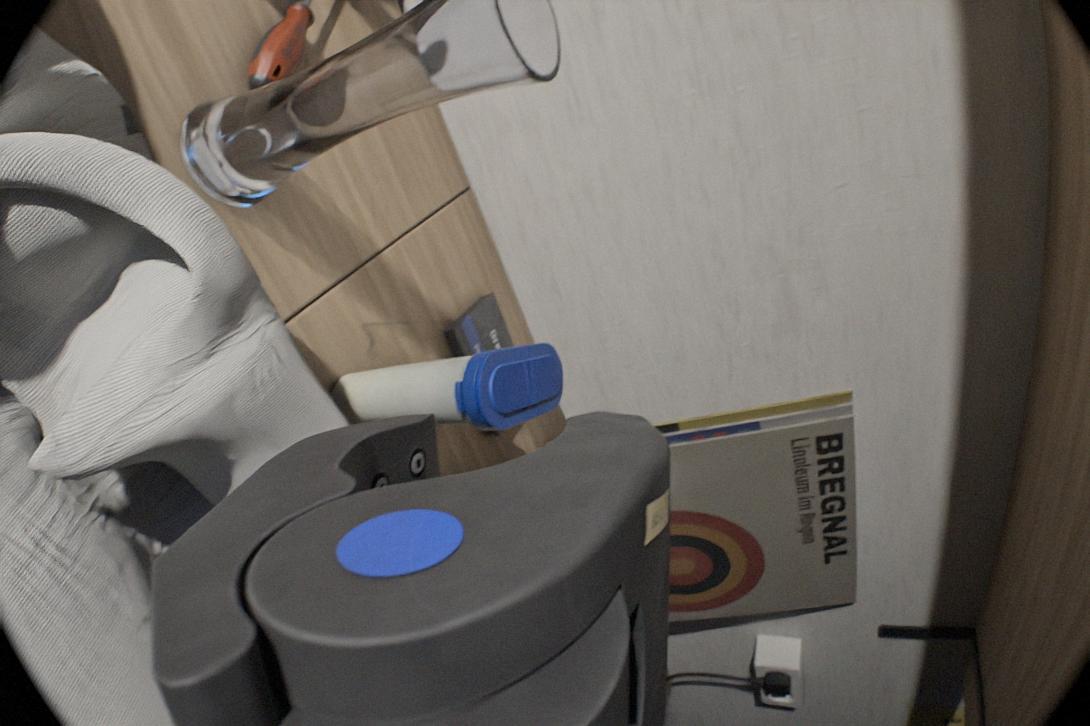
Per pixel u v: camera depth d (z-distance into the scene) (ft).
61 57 0.576
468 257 1.598
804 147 1.284
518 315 1.829
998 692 1.567
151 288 0.641
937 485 1.696
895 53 1.095
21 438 0.546
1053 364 1.181
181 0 0.854
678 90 1.313
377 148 1.294
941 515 1.758
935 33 1.041
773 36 1.169
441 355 1.452
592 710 0.197
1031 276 1.238
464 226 1.593
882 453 1.705
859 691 2.557
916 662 2.269
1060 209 1.046
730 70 1.244
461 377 0.939
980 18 0.986
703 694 3.118
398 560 0.230
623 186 1.509
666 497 0.351
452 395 0.953
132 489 0.704
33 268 0.533
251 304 0.721
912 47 1.075
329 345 1.128
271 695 0.189
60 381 0.591
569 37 1.328
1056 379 1.167
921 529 1.824
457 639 0.192
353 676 0.184
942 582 1.933
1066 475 1.118
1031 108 1.040
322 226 1.133
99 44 0.729
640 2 1.225
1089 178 0.876
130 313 0.625
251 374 0.668
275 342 0.733
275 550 0.241
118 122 0.708
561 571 0.222
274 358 0.716
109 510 0.650
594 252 1.662
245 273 0.724
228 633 0.183
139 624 0.595
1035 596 1.303
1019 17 0.948
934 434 1.596
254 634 0.184
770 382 1.707
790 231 1.415
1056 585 1.150
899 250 1.336
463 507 0.279
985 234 1.231
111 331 0.619
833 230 1.372
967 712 1.986
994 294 1.301
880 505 1.830
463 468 1.498
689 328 1.699
